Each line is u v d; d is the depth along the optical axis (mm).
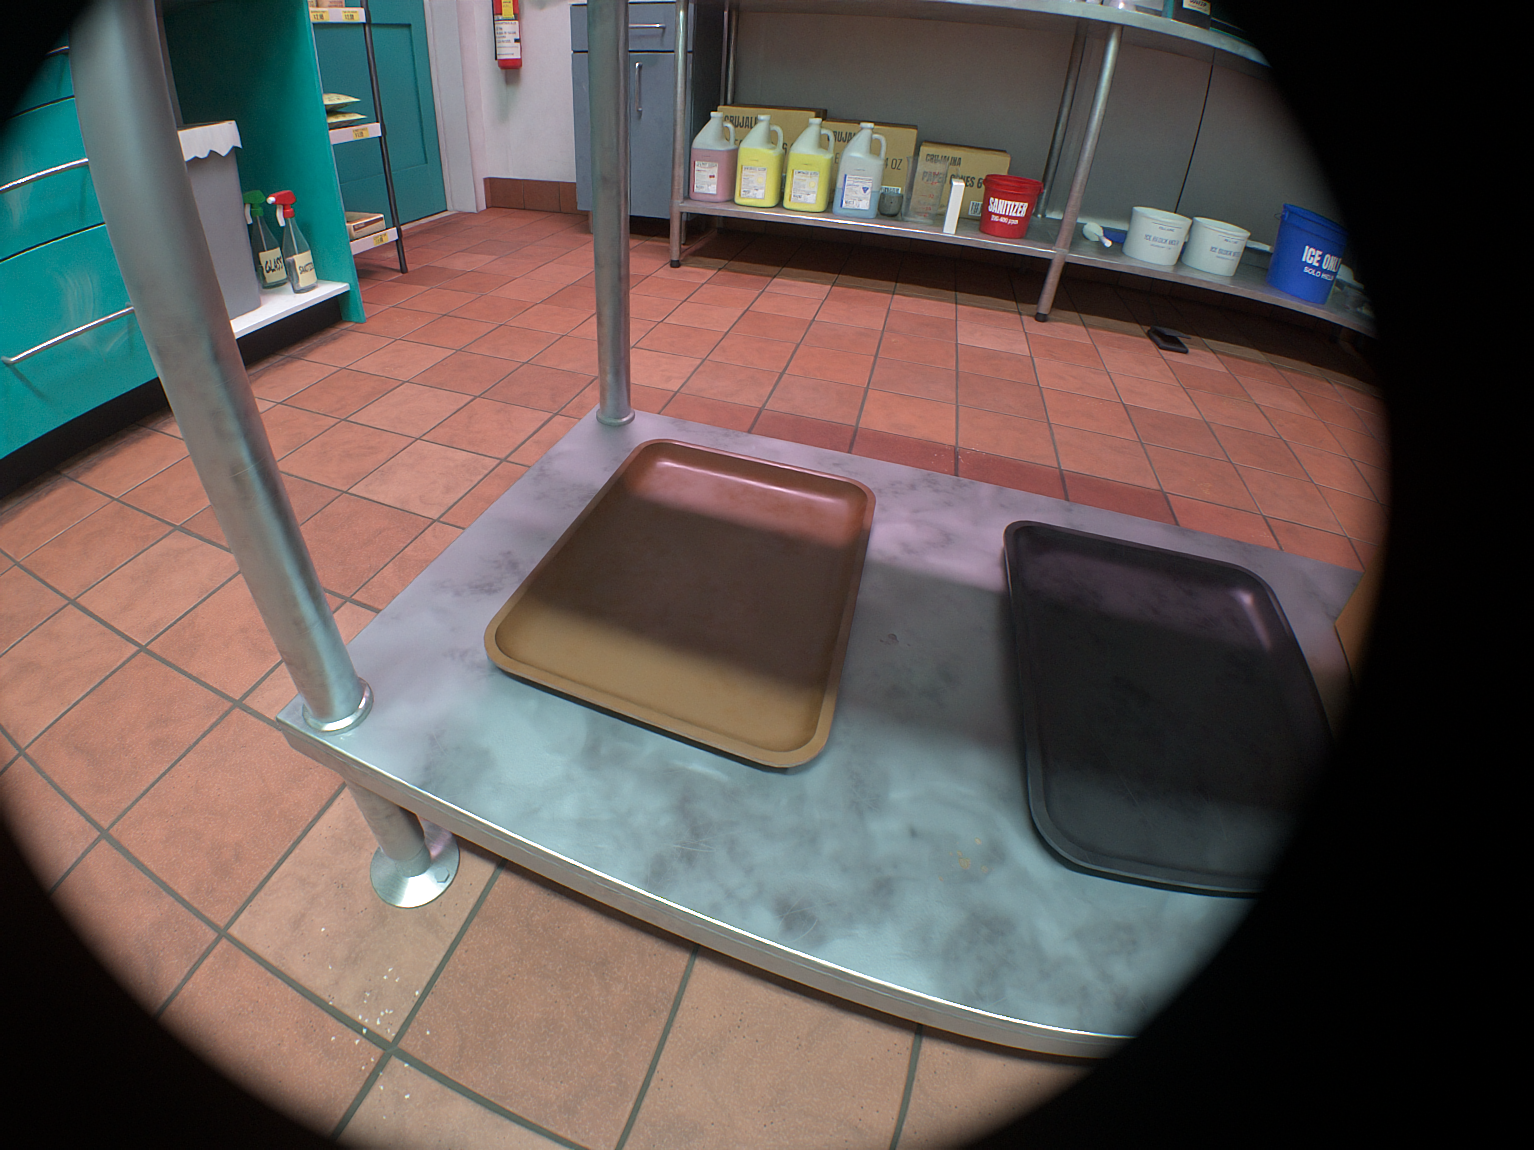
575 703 470
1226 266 1728
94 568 944
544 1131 425
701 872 369
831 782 419
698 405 1429
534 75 2800
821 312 1952
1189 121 1966
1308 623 523
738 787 416
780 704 468
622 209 681
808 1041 482
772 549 614
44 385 1075
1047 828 364
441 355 1646
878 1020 493
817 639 519
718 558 602
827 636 516
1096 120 1603
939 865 369
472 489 1150
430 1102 435
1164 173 2088
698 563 596
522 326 1820
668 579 578
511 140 3007
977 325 1896
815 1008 504
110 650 808
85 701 735
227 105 1612
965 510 675
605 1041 484
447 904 575
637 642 516
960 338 1801
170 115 246
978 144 2299
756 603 554
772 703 469
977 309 2020
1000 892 353
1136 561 590
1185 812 382
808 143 2022
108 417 1281
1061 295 2197
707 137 2129
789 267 2362
